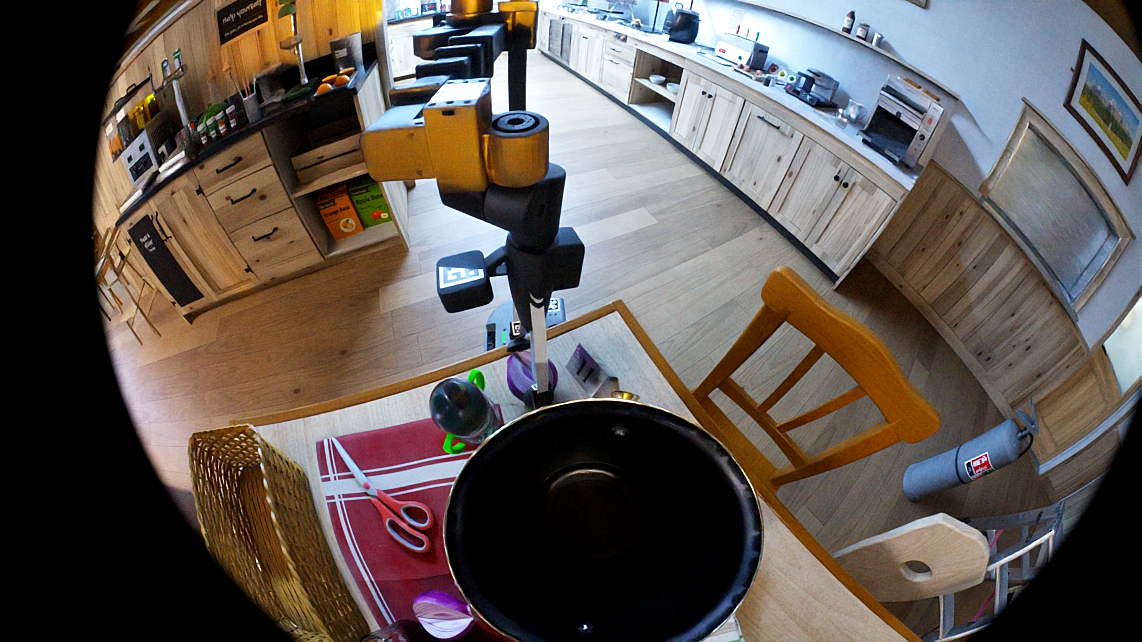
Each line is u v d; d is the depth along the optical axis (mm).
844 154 1402
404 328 1061
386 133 138
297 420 211
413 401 321
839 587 148
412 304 1157
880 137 1350
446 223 1565
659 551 193
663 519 233
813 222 1679
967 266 1228
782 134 1713
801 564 199
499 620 59
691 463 196
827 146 1477
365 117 915
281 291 921
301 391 657
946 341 1372
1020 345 800
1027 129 745
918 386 1124
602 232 1725
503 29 421
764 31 2139
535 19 480
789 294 459
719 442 177
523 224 206
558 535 235
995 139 927
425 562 153
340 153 949
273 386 588
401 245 1381
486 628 101
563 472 301
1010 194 956
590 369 390
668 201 2043
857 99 1709
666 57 2332
